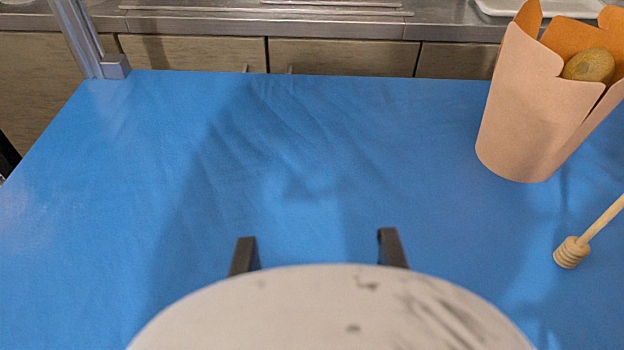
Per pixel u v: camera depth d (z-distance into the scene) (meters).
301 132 0.474
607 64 0.350
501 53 0.359
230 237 0.368
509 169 0.412
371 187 0.413
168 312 0.061
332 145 0.458
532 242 0.368
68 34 0.497
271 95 0.526
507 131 0.384
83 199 0.398
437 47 0.752
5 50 0.789
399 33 0.733
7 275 0.338
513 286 0.336
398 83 0.549
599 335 0.308
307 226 0.378
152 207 0.392
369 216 0.387
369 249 0.361
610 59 0.352
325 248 0.361
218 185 0.413
